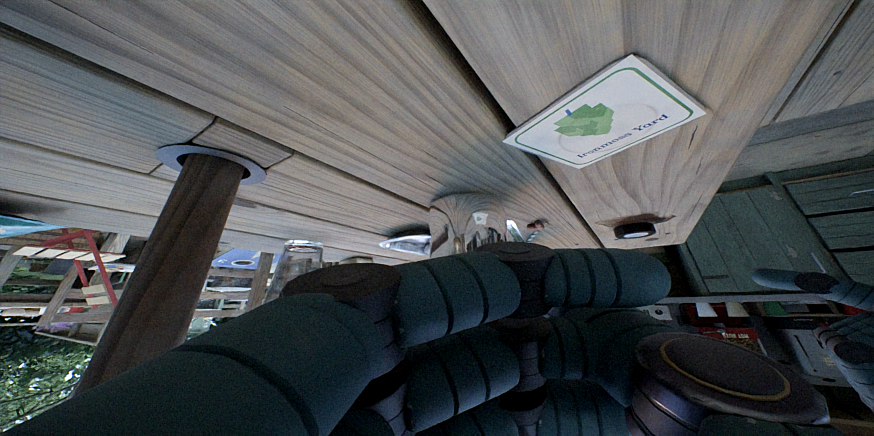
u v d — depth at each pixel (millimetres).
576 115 181
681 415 66
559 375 95
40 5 112
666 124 193
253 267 3349
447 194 310
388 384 74
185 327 184
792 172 1596
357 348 53
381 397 70
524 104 173
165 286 178
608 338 93
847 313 1327
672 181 289
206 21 120
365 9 116
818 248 1413
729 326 1650
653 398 72
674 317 2089
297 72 146
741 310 1490
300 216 373
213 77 148
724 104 177
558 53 139
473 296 75
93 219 366
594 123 190
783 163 1534
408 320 67
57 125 183
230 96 162
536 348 93
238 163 237
